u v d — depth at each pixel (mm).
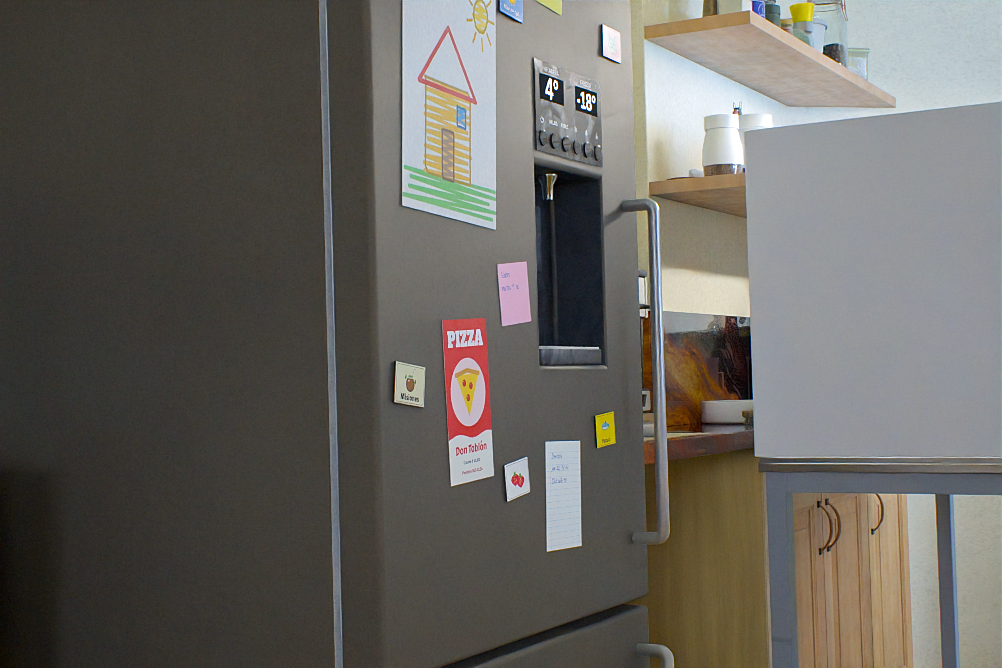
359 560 1585
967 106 2544
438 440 1681
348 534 1592
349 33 1600
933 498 4358
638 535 2132
